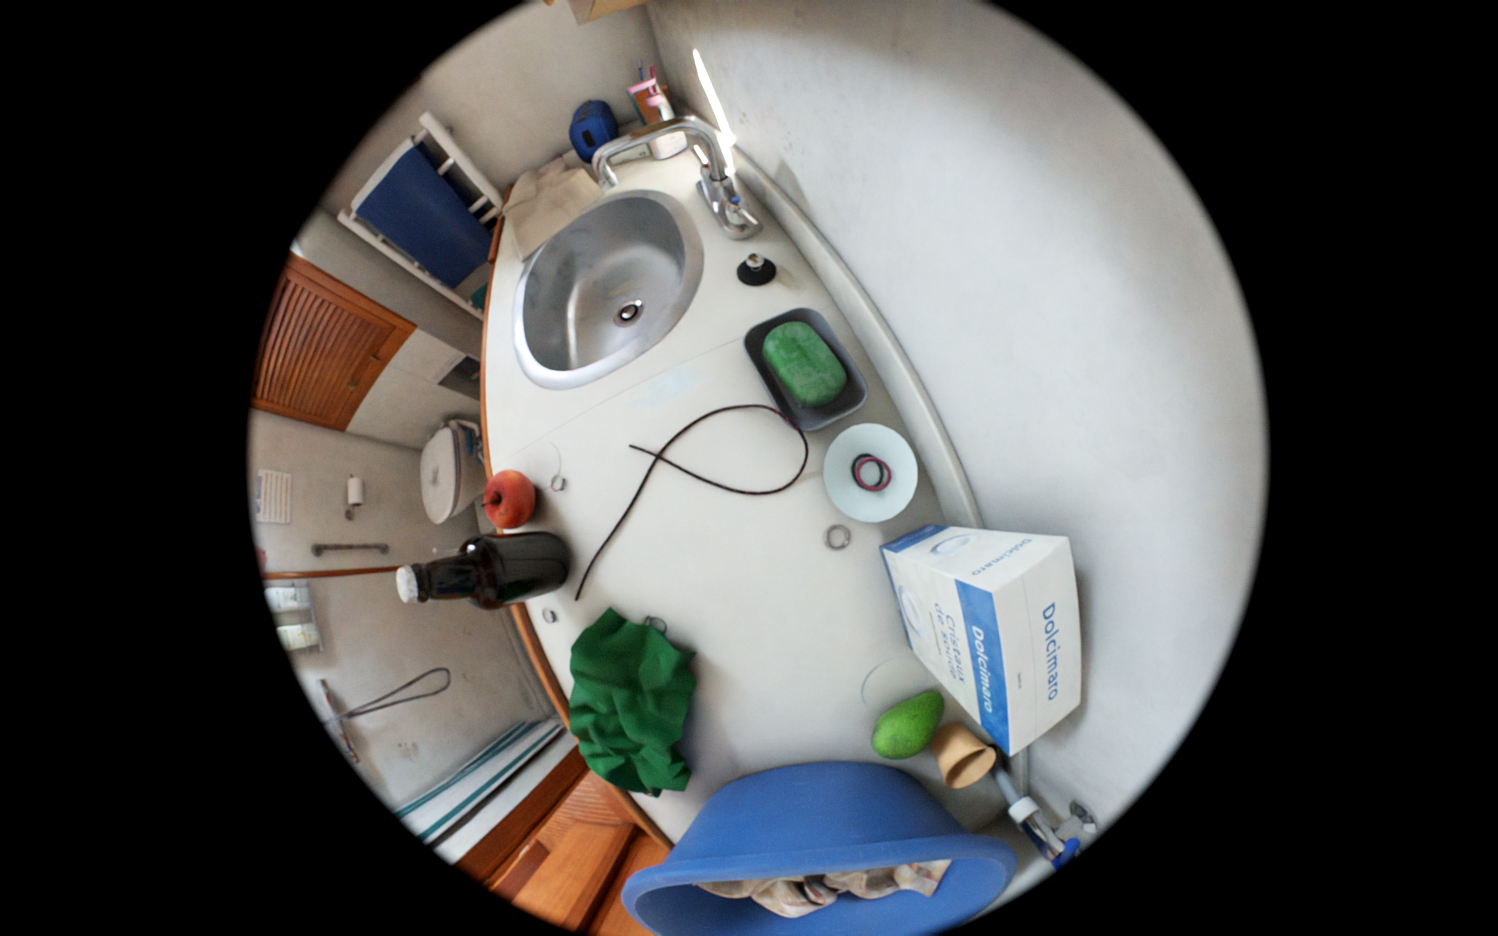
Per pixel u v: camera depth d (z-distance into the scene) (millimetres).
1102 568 95
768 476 284
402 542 688
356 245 226
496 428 322
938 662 171
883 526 268
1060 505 125
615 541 285
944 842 77
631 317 476
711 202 333
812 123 162
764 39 111
